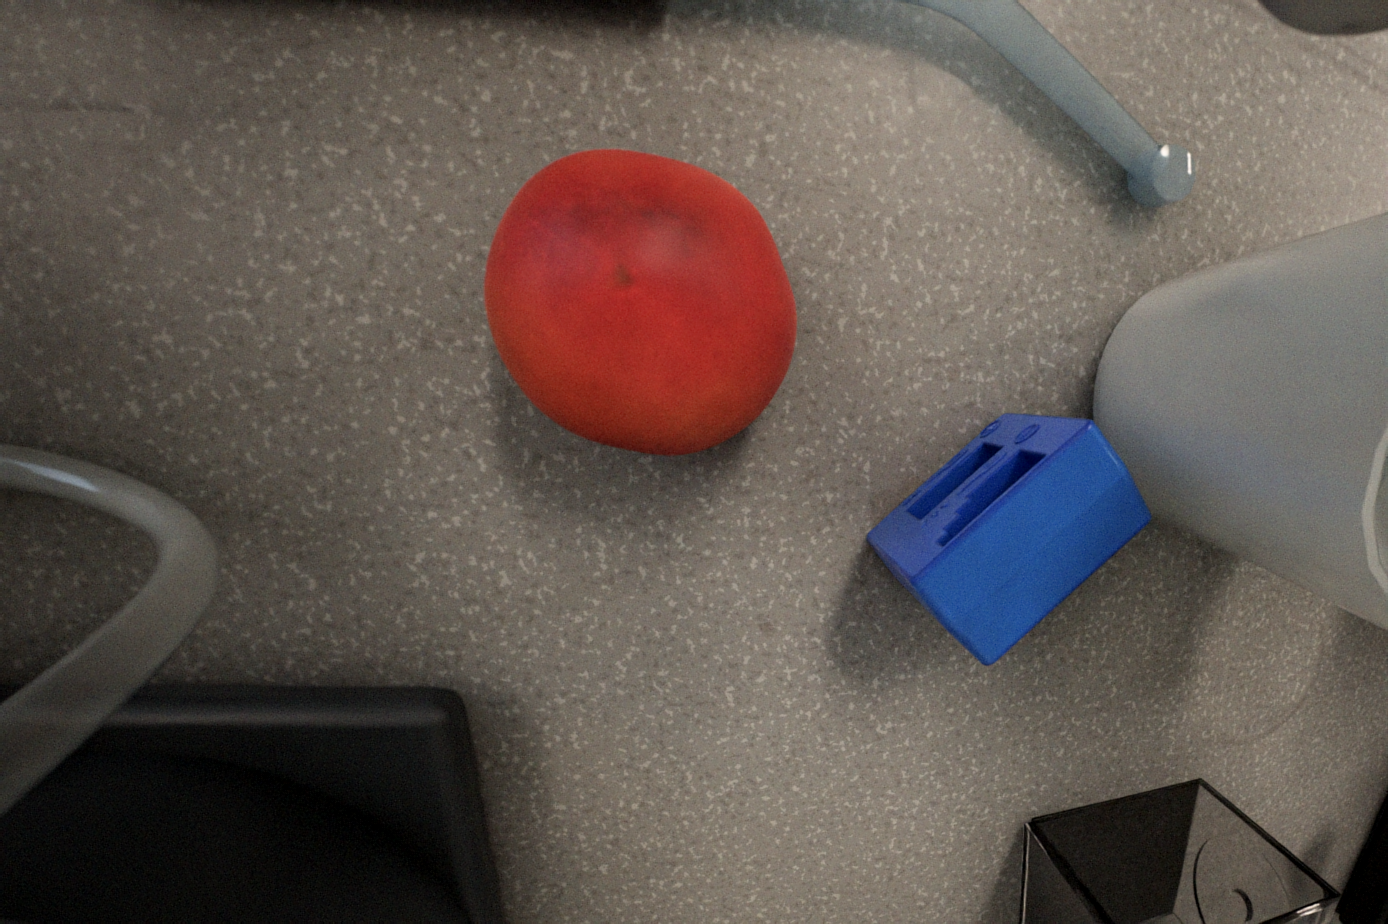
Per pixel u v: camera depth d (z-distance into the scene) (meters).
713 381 0.107
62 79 0.077
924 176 0.141
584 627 0.156
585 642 0.158
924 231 0.146
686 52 0.114
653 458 0.146
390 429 0.123
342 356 0.114
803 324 0.146
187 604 0.118
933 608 0.137
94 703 0.104
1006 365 0.168
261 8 0.085
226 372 0.106
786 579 0.171
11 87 0.074
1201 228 0.169
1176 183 0.161
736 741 0.185
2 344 0.088
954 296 0.155
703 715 0.178
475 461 0.132
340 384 0.115
